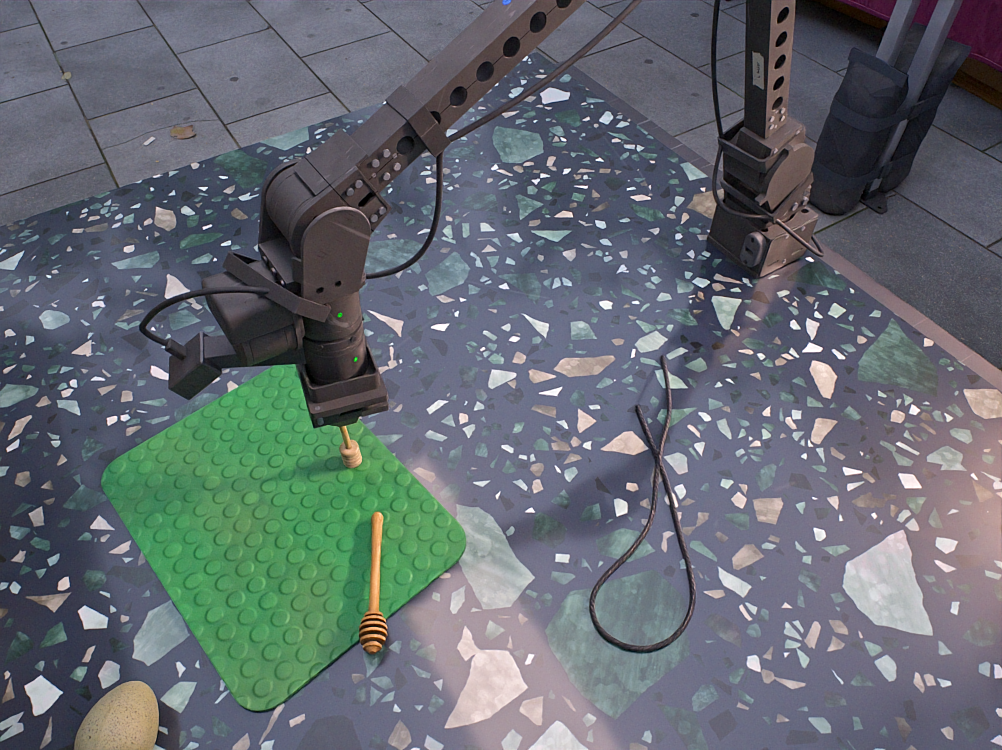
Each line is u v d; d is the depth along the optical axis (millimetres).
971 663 652
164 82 2749
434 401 852
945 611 682
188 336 927
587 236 1034
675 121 2507
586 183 1113
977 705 629
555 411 840
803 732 619
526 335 916
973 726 619
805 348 892
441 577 714
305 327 624
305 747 620
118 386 877
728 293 956
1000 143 2388
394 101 556
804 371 869
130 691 606
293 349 647
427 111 546
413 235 1044
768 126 819
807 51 2794
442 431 825
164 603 703
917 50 1880
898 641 665
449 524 746
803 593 696
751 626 677
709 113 2534
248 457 803
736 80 2670
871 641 666
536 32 561
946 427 814
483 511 759
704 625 679
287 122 2555
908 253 2056
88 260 1024
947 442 801
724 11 3019
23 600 708
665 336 910
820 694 638
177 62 2845
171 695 649
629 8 570
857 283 967
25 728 634
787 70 772
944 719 623
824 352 888
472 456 803
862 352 886
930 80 1945
